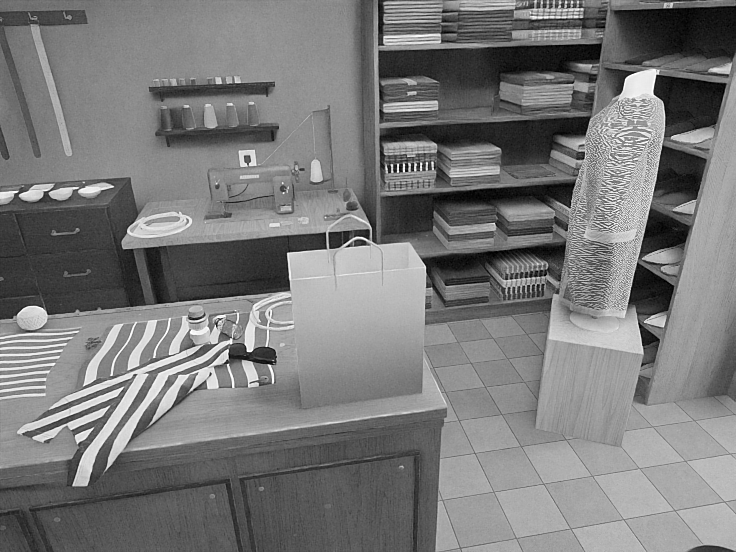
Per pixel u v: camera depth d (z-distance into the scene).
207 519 1.117
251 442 1.049
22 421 1.089
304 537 1.190
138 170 2.745
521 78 2.590
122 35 2.476
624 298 2.054
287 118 2.760
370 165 2.746
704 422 2.291
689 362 2.321
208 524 1.123
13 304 2.476
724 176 1.945
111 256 2.458
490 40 2.461
